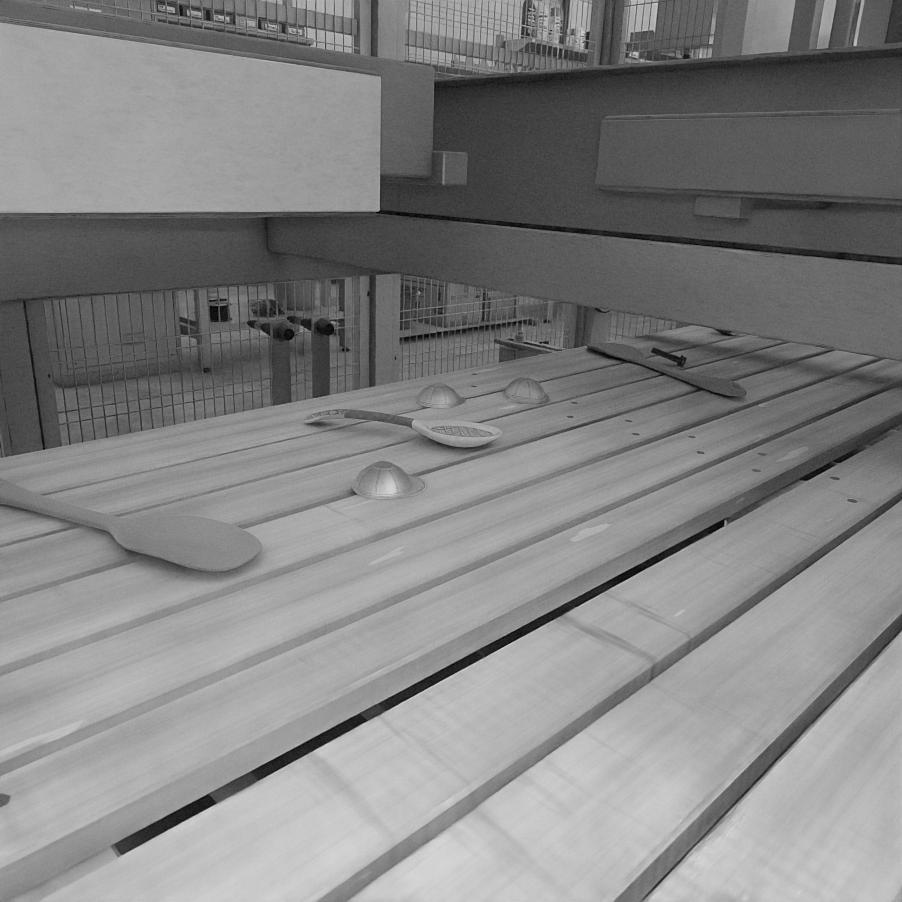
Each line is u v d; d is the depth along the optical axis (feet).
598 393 2.671
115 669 1.122
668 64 3.248
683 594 1.389
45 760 0.948
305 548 1.501
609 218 3.799
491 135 4.217
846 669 1.207
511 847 0.852
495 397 2.573
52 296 3.414
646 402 2.591
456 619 1.283
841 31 6.599
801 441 2.253
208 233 3.827
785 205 2.822
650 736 1.031
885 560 1.548
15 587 1.326
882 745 1.031
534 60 6.497
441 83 4.235
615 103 3.652
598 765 0.976
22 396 4.376
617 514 1.711
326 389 3.732
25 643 1.174
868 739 1.041
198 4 4.549
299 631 1.235
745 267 2.282
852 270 2.077
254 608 1.291
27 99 1.915
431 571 1.434
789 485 2.073
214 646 1.185
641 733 1.035
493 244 2.957
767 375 3.022
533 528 1.626
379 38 5.356
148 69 2.089
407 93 2.881
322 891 0.794
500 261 2.949
